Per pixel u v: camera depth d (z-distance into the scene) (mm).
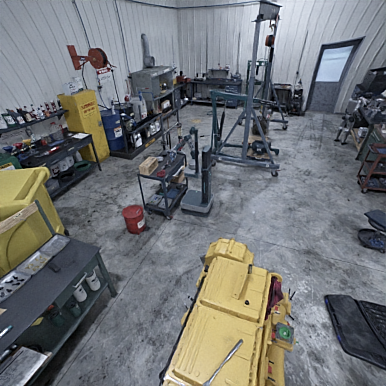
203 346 1223
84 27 5021
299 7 7260
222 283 1525
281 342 1617
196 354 1189
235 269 1609
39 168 2954
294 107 8519
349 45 7460
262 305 1424
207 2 7919
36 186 2695
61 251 2395
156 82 7048
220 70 8770
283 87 8058
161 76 7848
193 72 9398
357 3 6974
